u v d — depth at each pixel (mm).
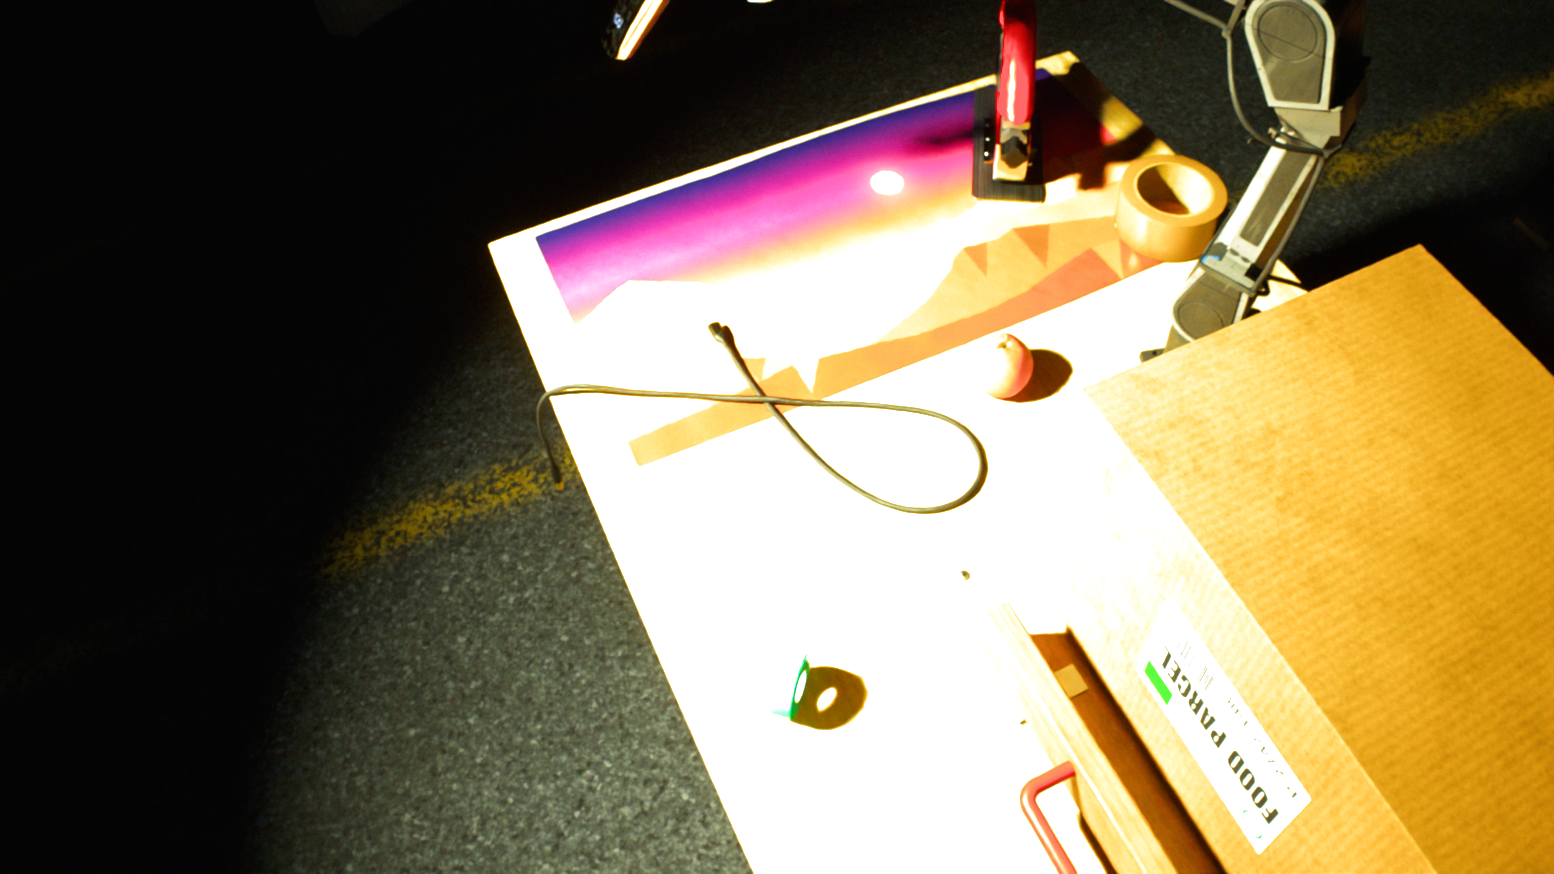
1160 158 1190
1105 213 1216
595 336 1154
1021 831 834
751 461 1052
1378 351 747
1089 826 806
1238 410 725
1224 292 923
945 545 987
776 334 1141
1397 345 749
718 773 877
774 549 996
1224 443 711
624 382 1116
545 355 1144
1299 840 664
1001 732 883
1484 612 626
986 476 1027
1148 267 1166
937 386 1091
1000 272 1173
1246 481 693
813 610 958
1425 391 724
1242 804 720
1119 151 1275
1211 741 733
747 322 1152
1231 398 731
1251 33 755
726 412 1087
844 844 838
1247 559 660
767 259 1203
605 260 1217
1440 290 776
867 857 831
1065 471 808
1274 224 869
